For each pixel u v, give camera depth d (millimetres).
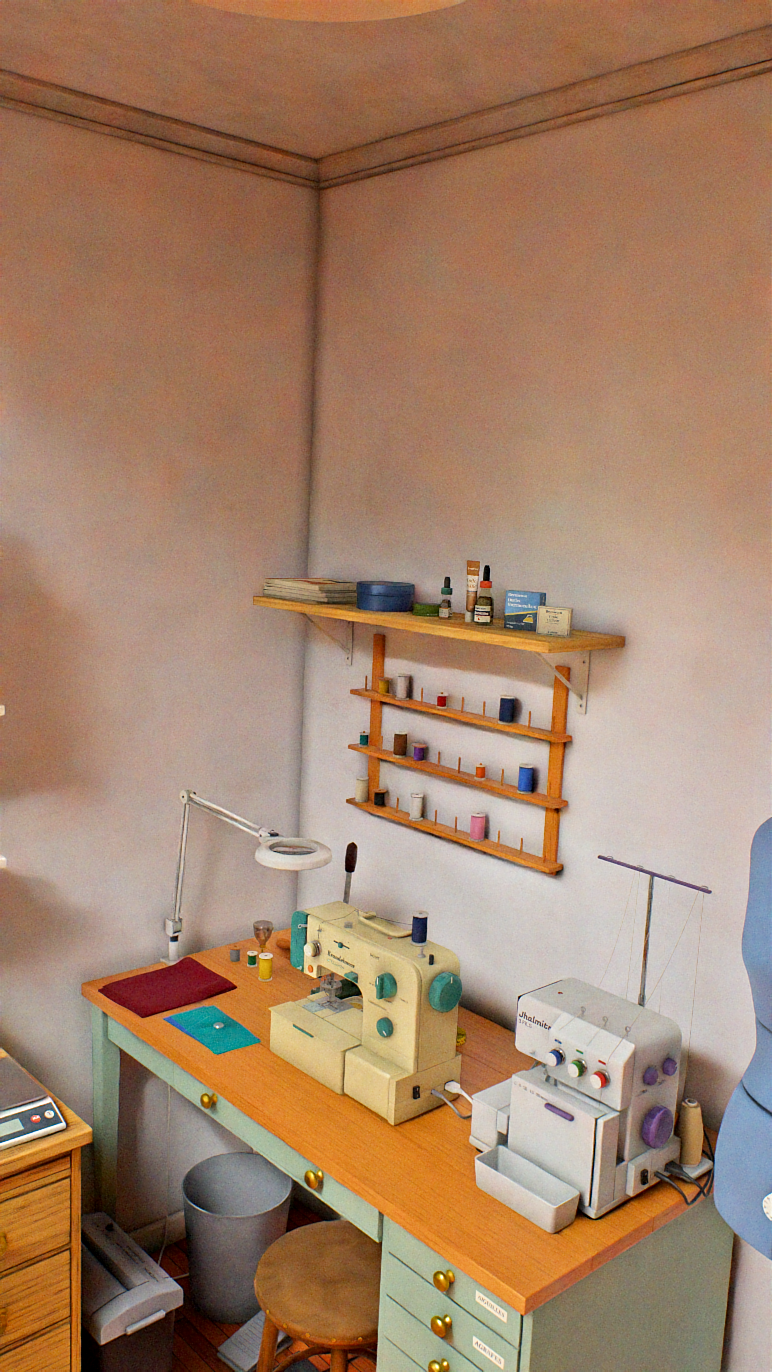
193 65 2068
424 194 2450
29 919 2484
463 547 2443
